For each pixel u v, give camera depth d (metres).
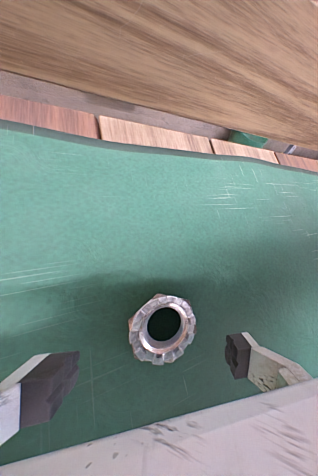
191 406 0.119
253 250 0.196
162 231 0.157
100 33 0.124
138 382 0.112
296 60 0.176
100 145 0.161
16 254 0.109
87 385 0.101
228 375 0.136
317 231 0.267
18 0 0.103
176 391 0.118
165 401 0.114
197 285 0.152
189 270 0.154
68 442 0.091
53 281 0.112
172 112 0.189
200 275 0.157
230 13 0.133
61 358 0.062
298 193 0.283
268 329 0.167
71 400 0.096
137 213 0.152
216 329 0.146
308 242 0.247
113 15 0.118
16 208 0.117
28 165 0.129
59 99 0.868
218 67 0.163
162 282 0.141
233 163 0.237
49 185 0.130
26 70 0.130
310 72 0.191
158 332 0.127
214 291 0.157
